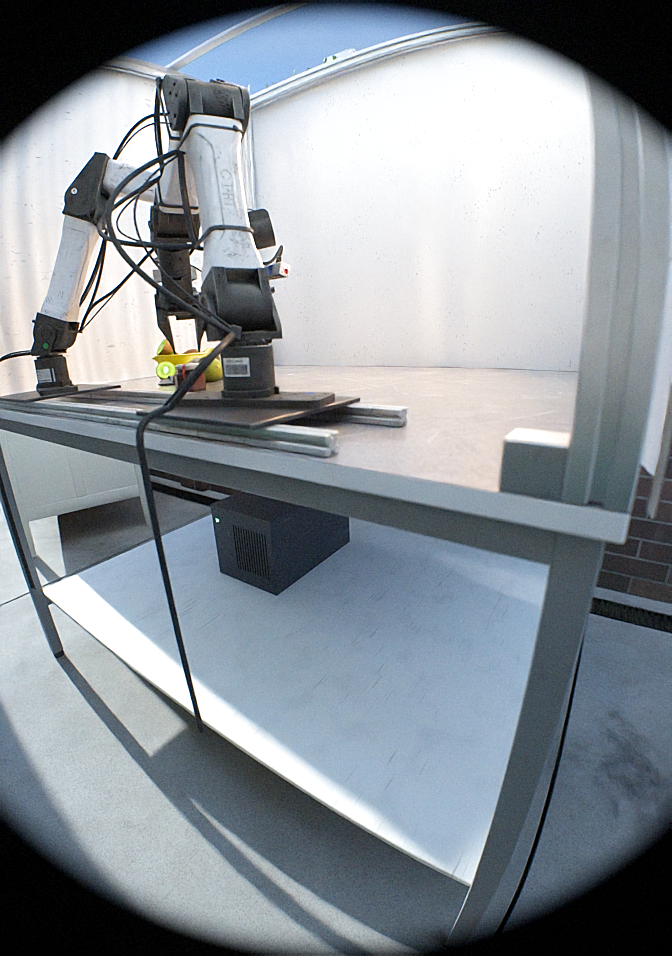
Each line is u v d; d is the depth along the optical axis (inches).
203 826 29.56
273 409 18.10
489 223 45.30
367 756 26.58
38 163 37.74
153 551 54.87
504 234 45.02
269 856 27.50
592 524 9.67
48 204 39.93
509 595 43.30
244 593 45.23
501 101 40.24
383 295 55.43
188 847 27.86
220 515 46.03
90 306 31.98
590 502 9.88
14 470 66.51
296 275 62.04
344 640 37.71
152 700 41.88
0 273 37.80
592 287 8.27
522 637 37.03
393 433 17.61
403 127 46.74
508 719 28.73
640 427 8.53
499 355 49.47
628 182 7.49
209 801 31.62
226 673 34.10
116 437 21.18
